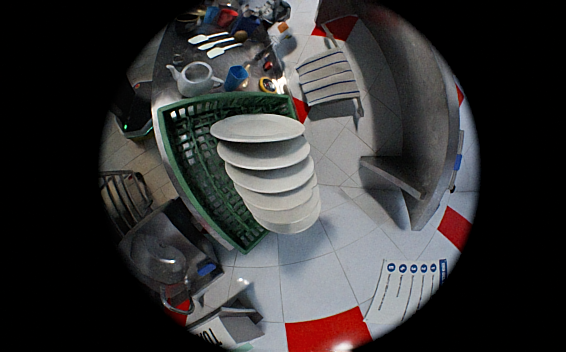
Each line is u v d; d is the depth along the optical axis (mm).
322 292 133
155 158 406
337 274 171
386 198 339
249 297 134
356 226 300
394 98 199
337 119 411
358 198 427
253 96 271
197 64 114
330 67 245
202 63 118
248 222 361
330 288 138
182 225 205
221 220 283
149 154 346
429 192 88
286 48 312
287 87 445
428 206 83
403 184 177
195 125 211
